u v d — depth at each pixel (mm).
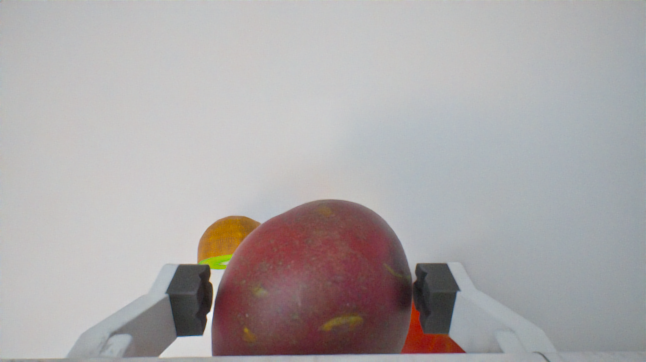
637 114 345
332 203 141
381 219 145
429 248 320
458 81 369
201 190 352
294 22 406
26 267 340
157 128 376
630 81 356
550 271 307
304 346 117
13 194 364
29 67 412
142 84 394
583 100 353
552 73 364
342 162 351
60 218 353
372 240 132
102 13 429
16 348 318
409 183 340
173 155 365
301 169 351
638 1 384
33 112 393
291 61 390
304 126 365
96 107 389
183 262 331
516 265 311
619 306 296
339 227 130
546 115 351
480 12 393
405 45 387
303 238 127
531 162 338
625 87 354
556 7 388
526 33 381
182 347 309
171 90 389
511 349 102
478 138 349
